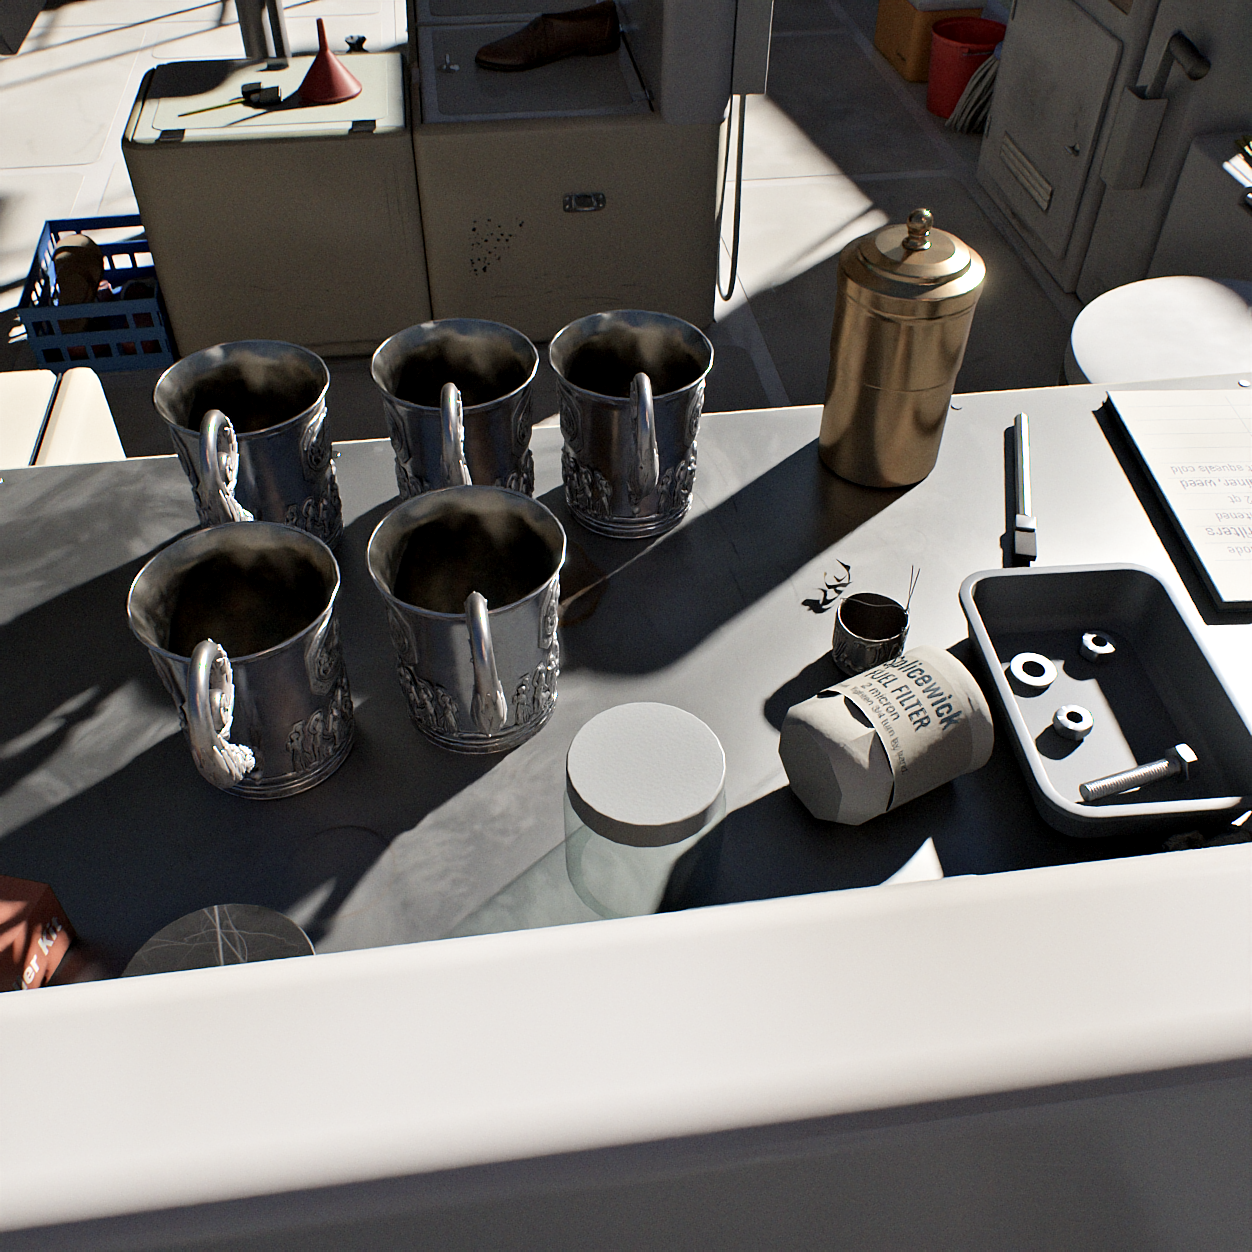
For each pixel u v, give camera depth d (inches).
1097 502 30.50
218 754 19.27
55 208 114.03
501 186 88.30
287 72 91.57
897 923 12.92
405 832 23.28
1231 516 29.58
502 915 22.02
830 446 30.86
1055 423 32.87
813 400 92.92
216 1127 11.34
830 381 30.07
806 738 22.29
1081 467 31.51
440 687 23.43
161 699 25.62
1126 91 88.64
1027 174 107.48
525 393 27.33
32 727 25.05
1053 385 94.60
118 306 91.21
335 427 89.98
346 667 26.31
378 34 146.19
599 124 86.37
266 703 21.96
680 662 26.50
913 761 22.08
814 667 26.42
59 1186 10.99
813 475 31.18
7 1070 11.71
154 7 152.10
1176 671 25.68
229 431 24.69
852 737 21.79
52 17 149.35
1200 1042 12.08
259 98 87.07
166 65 92.51
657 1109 11.55
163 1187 11.03
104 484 30.69
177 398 27.02
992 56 120.64
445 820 23.49
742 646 26.85
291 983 12.40
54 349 96.65
